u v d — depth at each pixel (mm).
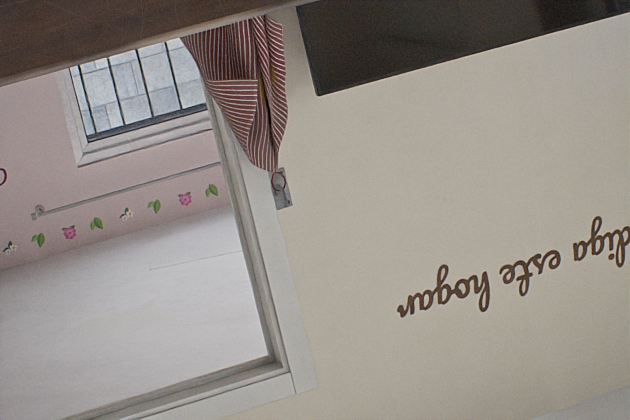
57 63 586
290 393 3841
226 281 5904
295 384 3841
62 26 582
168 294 5909
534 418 4048
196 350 5202
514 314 3987
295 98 3745
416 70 3817
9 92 6739
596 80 3951
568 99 3938
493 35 3765
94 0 584
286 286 3797
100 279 6333
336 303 3852
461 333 3955
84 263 6639
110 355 5352
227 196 7074
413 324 3916
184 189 7015
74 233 6909
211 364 5033
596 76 3950
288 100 3742
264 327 3875
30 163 6811
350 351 3881
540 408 4049
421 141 3848
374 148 3818
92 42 588
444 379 3962
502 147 3909
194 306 5687
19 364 5478
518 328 3996
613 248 4036
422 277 3903
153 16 593
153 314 5704
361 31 3674
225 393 3797
